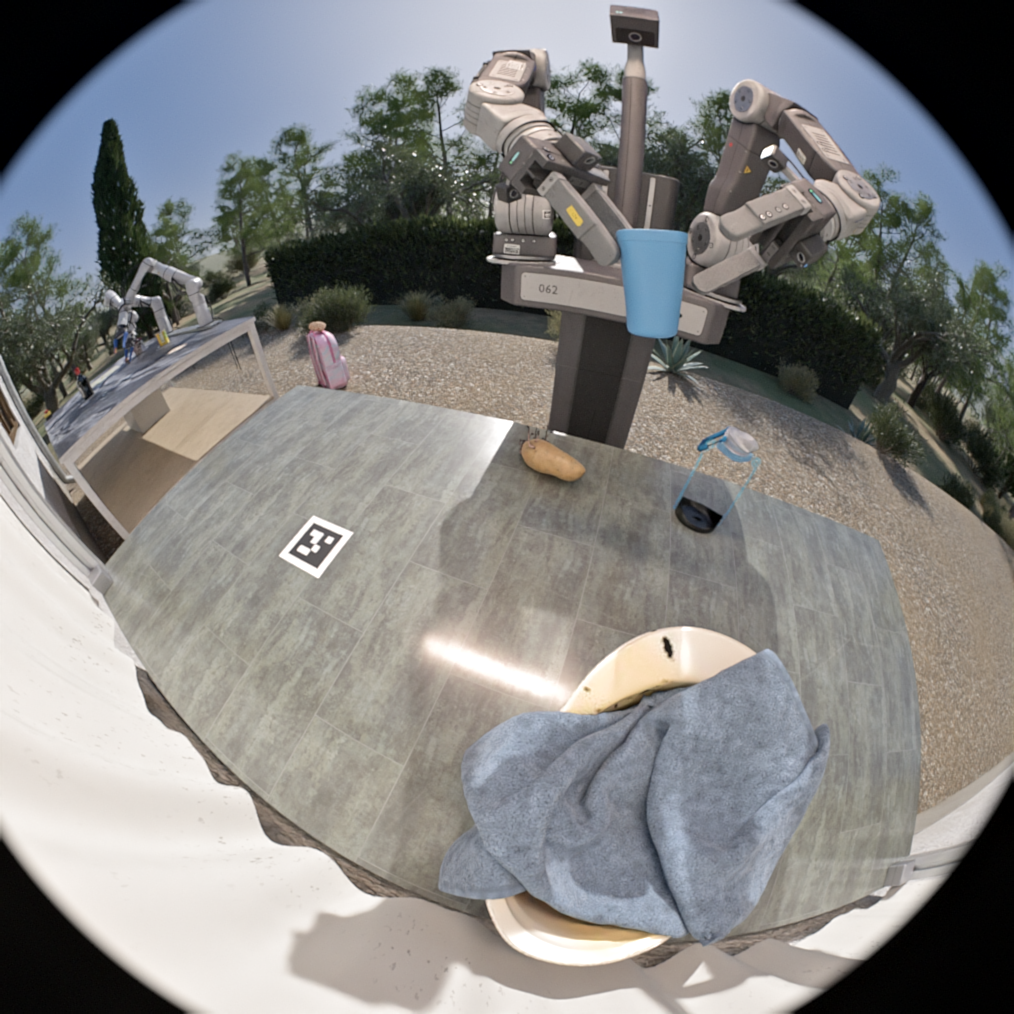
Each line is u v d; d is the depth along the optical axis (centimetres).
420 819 23.3
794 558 43.0
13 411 75.7
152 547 43.6
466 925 14.3
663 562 43.8
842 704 25.4
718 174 30.9
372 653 35.4
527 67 19.5
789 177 15.5
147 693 37.3
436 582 42.1
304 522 48.6
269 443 63.5
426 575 42.8
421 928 12.2
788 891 10.5
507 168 22.4
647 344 73.8
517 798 15.0
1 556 10.0
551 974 9.1
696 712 18.2
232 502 51.5
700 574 42.2
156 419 177.2
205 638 34.1
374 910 13.9
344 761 26.8
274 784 23.7
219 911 5.3
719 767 16.3
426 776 26.5
